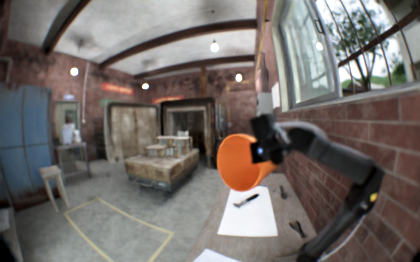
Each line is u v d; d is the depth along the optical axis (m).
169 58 4.540
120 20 2.065
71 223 0.789
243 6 2.126
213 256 0.392
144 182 2.069
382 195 0.134
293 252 0.339
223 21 2.653
